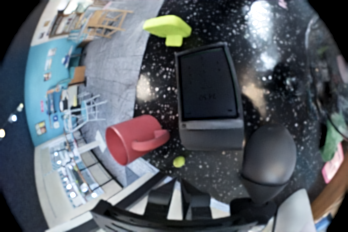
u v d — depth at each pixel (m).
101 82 1.791
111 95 1.666
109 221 0.051
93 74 1.973
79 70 2.148
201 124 0.144
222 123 0.130
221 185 0.211
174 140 0.243
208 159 0.213
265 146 0.109
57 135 2.834
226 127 0.127
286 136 0.092
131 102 1.434
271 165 0.091
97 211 0.056
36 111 1.369
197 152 0.222
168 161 0.269
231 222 0.062
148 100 0.250
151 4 0.799
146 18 0.941
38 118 1.562
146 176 0.365
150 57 0.217
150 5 0.814
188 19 0.145
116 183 2.477
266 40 0.086
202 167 0.225
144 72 0.236
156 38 0.195
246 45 0.116
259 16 0.059
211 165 0.213
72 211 1.021
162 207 0.084
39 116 1.608
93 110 2.275
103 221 0.052
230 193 0.203
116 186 2.393
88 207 1.450
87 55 2.160
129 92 1.410
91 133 2.775
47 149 2.022
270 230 0.108
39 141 1.718
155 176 0.340
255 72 0.127
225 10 0.096
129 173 2.017
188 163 0.240
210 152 0.207
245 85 0.144
